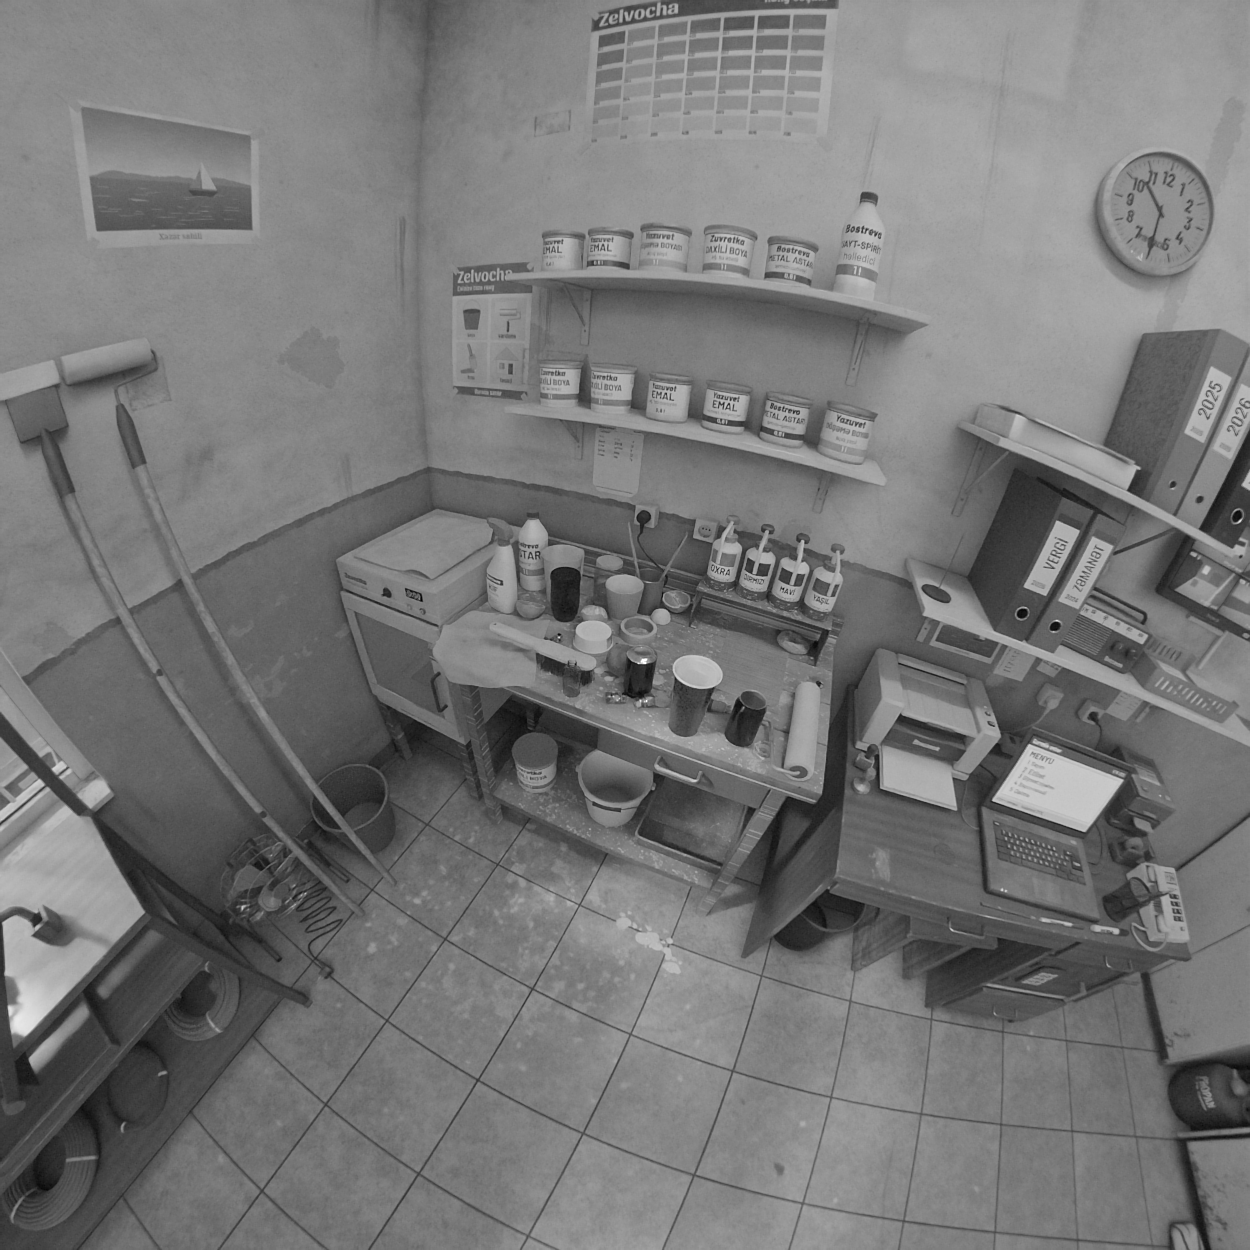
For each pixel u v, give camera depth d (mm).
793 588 1090
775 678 1106
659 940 1329
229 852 1117
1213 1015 567
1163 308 440
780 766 883
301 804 1401
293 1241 442
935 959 1058
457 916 1333
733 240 701
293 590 1181
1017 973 817
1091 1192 440
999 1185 551
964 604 869
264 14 323
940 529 975
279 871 1160
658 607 1302
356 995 1056
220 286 644
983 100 391
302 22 386
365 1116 770
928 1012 1062
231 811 1113
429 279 1123
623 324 1025
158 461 695
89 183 303
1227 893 725
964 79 380
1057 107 330
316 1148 658
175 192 441
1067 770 789
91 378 474
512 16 550
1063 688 996
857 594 1169
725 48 511
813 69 487
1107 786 743
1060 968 740
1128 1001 884
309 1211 516
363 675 1568
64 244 326
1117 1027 822
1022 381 702
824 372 905
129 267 451
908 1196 599
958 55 353
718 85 577
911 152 529
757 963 1264
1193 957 747
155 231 455
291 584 1168
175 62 280
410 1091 858
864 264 636
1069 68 272
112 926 473
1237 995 526
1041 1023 931
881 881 793
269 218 649
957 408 810
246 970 773
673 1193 691
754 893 1476
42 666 546
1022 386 708
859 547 1099
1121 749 897
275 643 1168
